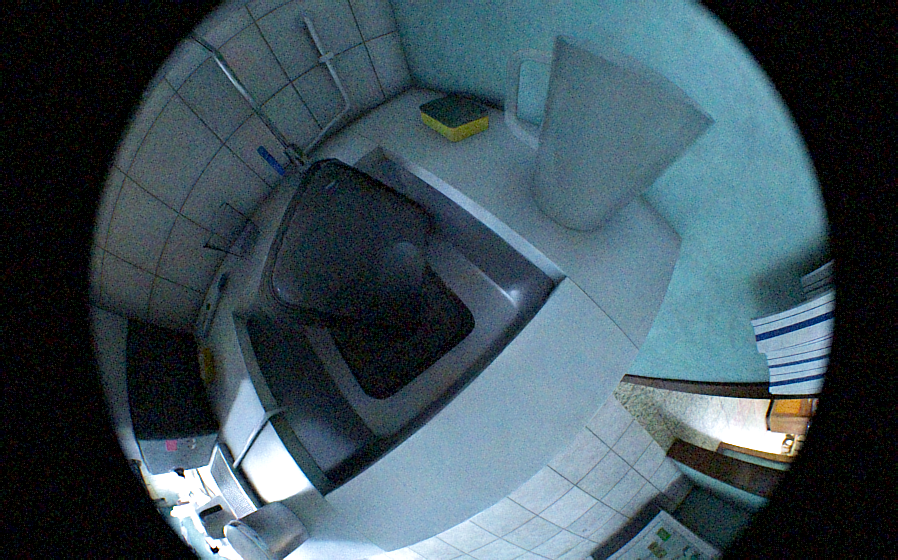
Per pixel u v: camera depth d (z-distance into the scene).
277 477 0.137
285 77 0.135
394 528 0.120
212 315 0.212
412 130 0.261
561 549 0.555
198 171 0.115
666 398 0.798
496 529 0.698
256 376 0.193
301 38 0.093
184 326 0.193
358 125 0.291
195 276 0.196
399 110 0.288
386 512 0.128
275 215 0.250
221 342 0.201
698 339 0.226
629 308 0.164
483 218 0.224
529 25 0.102
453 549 0.653
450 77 0.254
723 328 0.160
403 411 0.340
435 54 0.215
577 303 0.172
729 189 0.077
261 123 0.166
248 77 0.084
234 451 0.144
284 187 0.269
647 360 0.427
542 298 0.209
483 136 0.241
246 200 0.237
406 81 0.300
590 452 0.799
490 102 0.261
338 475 0.176
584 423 0.142
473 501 0.130
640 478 0.657
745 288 0.101
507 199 0.207
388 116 0.286
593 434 0.830
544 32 0.103
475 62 0.199
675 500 0.458
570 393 0.151
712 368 0.206
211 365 0.184
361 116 0.302
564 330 0.167
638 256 0.176
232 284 0.228
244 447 0.139
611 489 0.682
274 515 0.090
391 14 0.138
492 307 0.378
